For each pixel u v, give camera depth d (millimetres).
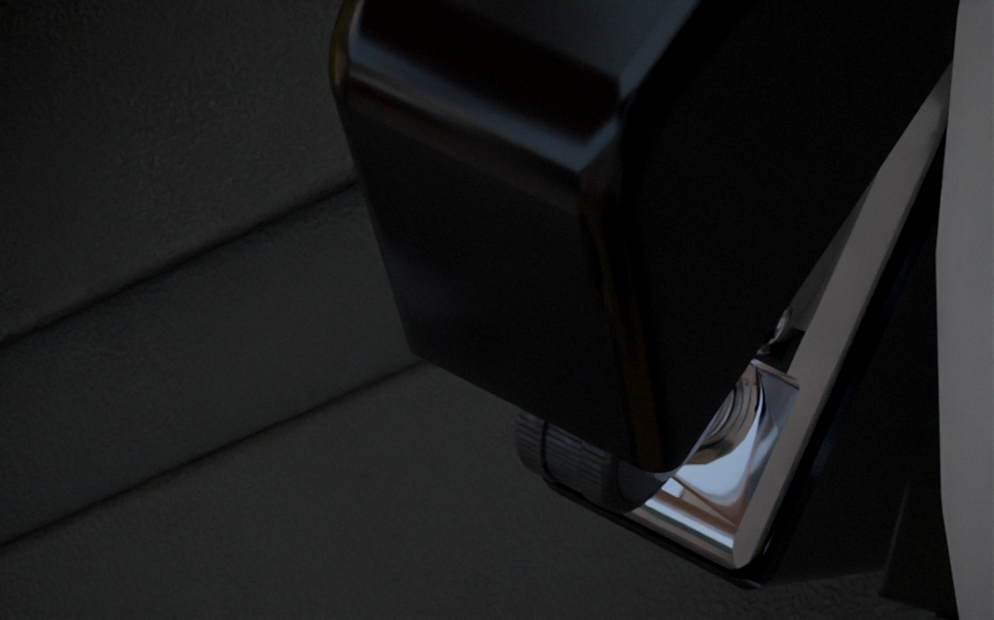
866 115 117
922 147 130
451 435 178
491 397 177
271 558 183
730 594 171
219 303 188
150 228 187
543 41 99
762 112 106
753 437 132
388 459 180
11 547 191
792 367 131
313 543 182
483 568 177
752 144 107
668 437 113
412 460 179
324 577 181
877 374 135
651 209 101
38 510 193
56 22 191
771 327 118
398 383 180
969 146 66
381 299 184
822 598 168
